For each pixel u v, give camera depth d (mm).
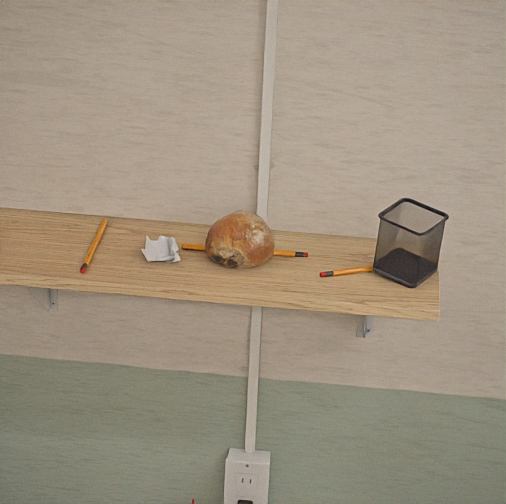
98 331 2404
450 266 2290
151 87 2206
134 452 2503
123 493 2543
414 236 2091
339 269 2179
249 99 2199
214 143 2236
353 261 2204
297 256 2208
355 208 2262
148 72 2196
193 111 2217
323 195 2257
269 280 2138
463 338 2344
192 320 2378
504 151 2197
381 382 2395
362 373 2391
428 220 2157
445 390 2390
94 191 2292
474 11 2108
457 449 2438
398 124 2194
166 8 2149
